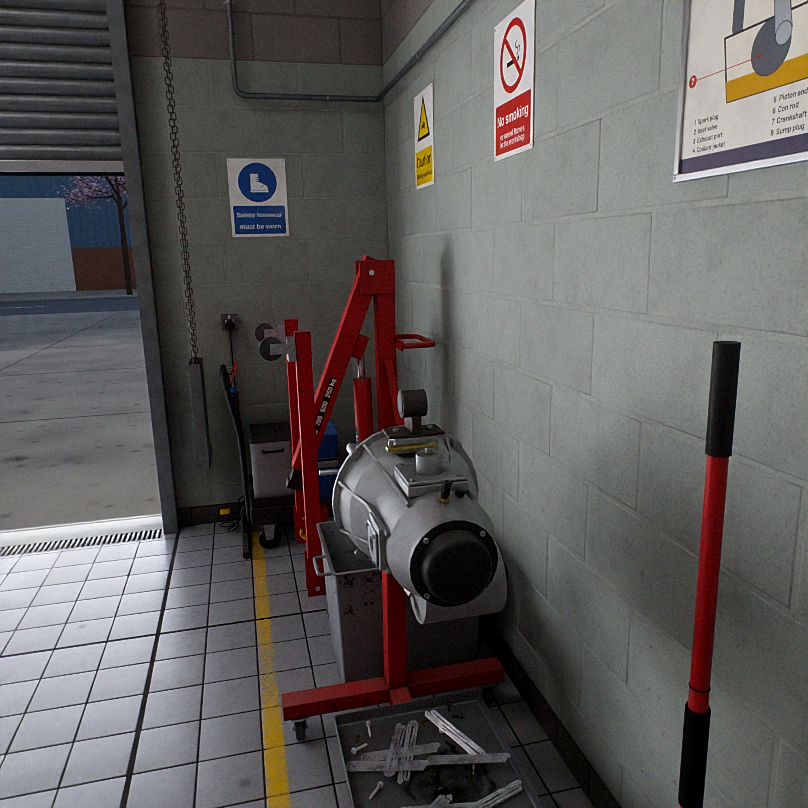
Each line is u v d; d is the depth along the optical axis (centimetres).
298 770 201.6
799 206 104.1
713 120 120.0
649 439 147.6
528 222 199.8
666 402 140.7
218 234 359.9
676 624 143.2
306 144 361.2
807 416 105.5
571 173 172.2
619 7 146.3
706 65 120.7
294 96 349.8
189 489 384.2
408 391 165.1
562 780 195.3
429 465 151.8
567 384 183.2
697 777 119.3
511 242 212.7
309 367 258.6
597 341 165.9
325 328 383.8
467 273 255.2
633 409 152.8
